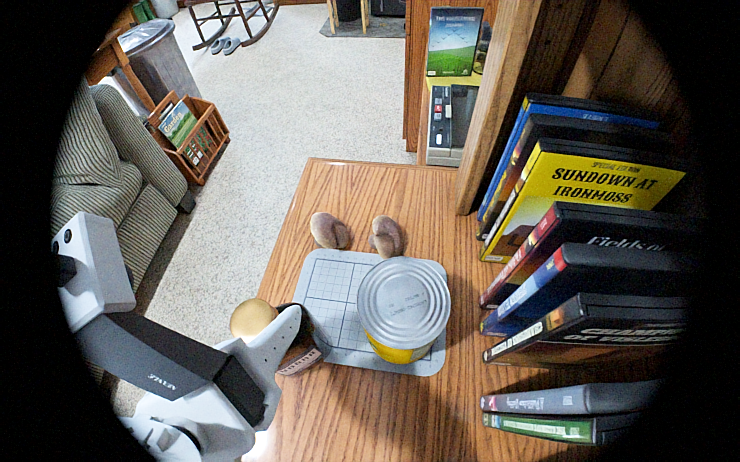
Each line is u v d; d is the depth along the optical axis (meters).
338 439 0.258
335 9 2.268
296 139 1.588
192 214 1.327
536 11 0.180
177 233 1.269
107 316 0.077
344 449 0.253
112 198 0.858
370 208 0.409
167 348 0.096
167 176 1.117
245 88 1.919
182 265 1.176
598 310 0.135
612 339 0.164
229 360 0.137
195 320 1.043
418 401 0.275
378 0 2.340
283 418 0.269
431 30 0.708
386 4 2.361
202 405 0.114
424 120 0.713
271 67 2.063
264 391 0.147
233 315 0.188
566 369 0.279
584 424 0.113
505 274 0.250
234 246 1.221
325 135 1.597
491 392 0.276
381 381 0.287
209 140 1.498
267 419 0.135
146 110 1.520
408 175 0.441
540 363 0.257
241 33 2.483
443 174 0.439
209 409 0.114
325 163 0.462
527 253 0.208
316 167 0.458
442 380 0.285
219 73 2.073
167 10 2.956
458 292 0.336
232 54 2.242
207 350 0.117
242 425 0.118
